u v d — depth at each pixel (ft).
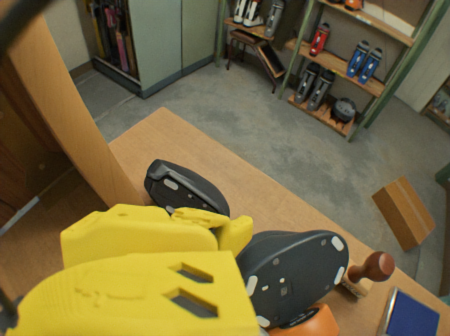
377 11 3.884
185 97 5.994
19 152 0.597
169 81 6.101
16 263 0.618
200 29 5.705
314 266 0.562
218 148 1.044
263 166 4.884
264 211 0.880
